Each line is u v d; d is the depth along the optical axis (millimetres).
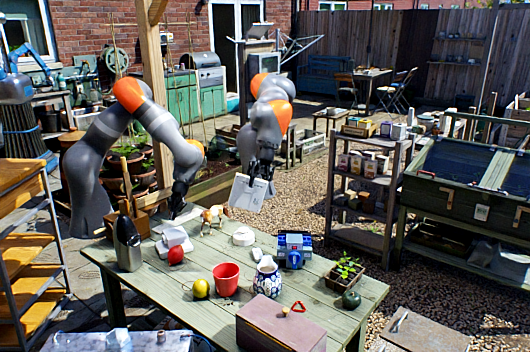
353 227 3270
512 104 5701
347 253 3174
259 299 1337
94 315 2530
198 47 7394
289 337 1182
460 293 2727
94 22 5806
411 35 7968
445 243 2923
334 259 3094
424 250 2844
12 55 4451
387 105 8191
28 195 2266
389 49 8319
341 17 8781
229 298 1535
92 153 1875
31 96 4528
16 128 4459
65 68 5618
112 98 6131
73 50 5667
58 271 2539
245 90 4193
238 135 2253
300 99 8872
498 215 2378
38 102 4942
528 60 6880
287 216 3743
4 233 2050
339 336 1355
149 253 1827
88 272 2955
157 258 1789
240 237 1875
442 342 1402
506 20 6916
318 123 6925
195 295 1514
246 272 1686
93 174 1868
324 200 4052
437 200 2586
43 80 4937
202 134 6327
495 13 4907
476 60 7374
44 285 2409
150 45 2011
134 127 6191
